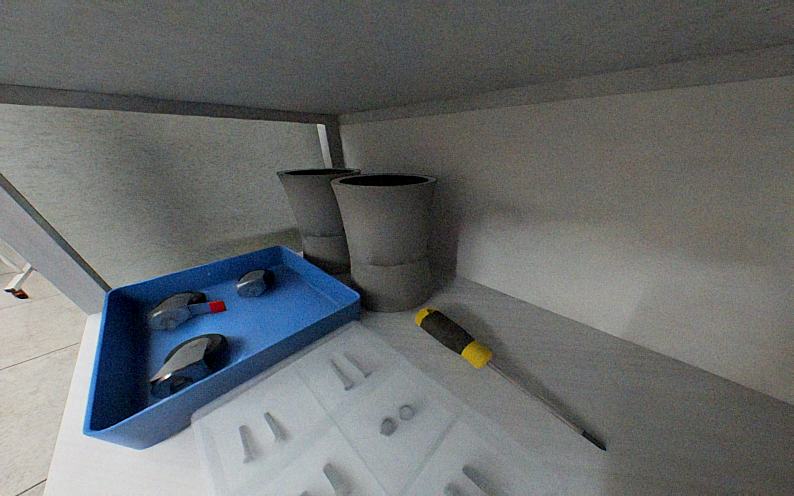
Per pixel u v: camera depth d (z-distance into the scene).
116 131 0.336
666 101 0.191
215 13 0.110
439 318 0.287
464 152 0.325
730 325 0.220
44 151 0.302
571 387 0.229
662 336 0.260
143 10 0.107
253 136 0.452
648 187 0.218
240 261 0.407
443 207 0.390
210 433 0.185
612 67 0.188
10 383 0.736
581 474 0.168
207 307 0.323
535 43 0.144
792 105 0.156
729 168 0.184
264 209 0.515
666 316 0.250
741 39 0.140
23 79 0.213
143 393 0.221
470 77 0.214
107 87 0.243
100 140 0.330
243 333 0.293
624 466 0.172
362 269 0.313
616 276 0.265
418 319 0.294
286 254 0.443
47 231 0.283
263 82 0.227
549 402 0.216
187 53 0.156
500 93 0.261
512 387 0.229
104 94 0.270
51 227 0.298
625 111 0.208
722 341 0.228
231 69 0.189
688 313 0.237
